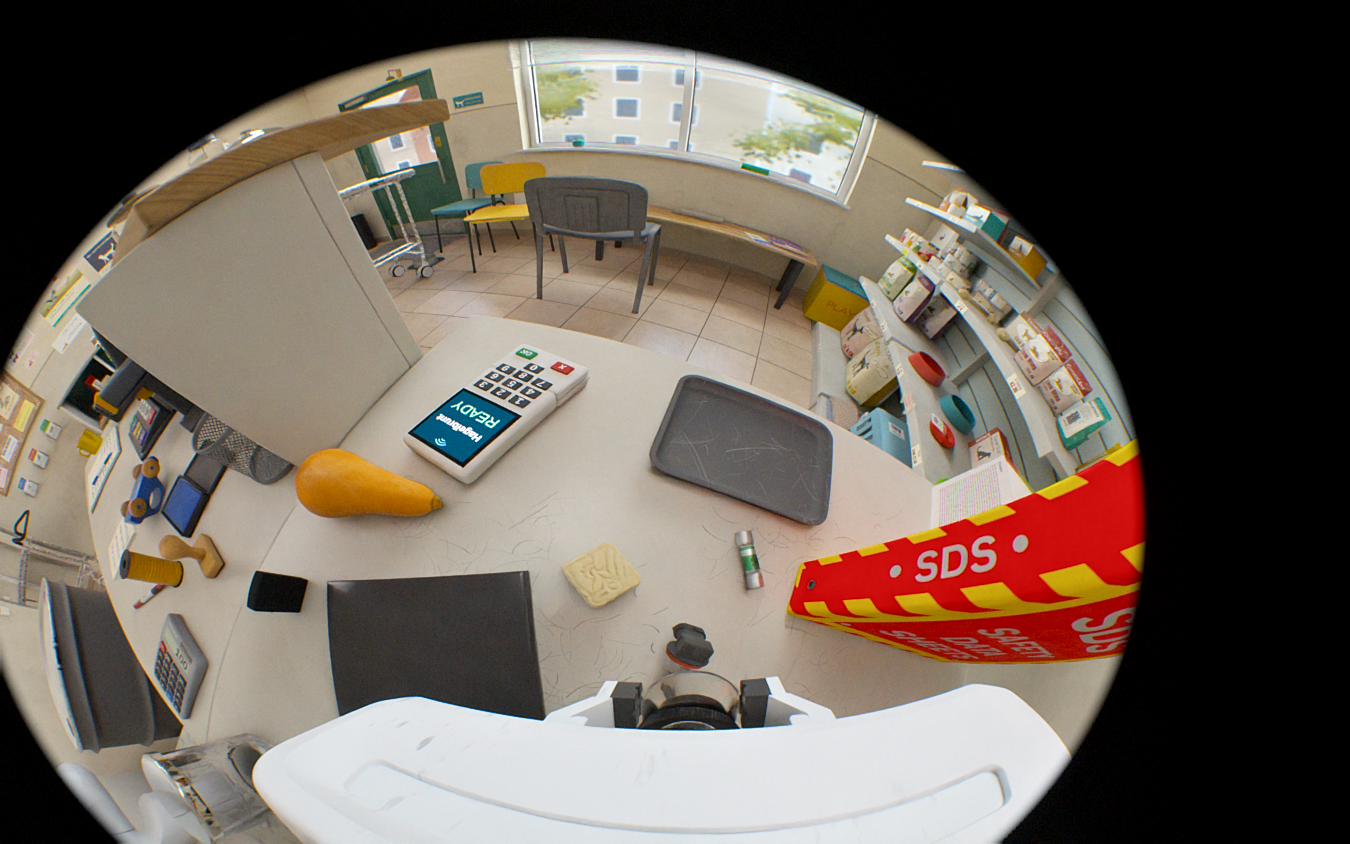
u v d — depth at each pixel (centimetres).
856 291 102.3
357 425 30.1
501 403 26.7
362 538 26.1
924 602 10.0
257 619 23.9
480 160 104.1
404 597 23.4
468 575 23.8
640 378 30.3
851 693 19.8
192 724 19.2
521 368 28.0
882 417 69.0
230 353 13.9
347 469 22.0
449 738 7.5
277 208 7.8
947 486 22.8
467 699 20.9
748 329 134.5
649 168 92.9
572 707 10.3
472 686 21.2
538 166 93.5
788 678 21.0
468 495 27.0
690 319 136.4
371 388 29.2
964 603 7.5
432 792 5.2
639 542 25.2
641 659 22.4
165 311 7.2
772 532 24.9
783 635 22.2
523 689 21.1
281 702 21.3
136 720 27.7
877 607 13.3
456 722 8.4
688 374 30.5
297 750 5.2
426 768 6.0
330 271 16.2
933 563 10.3
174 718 42.3
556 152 92.2
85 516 91.0
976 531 7.9
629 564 22.5
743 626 22.7
